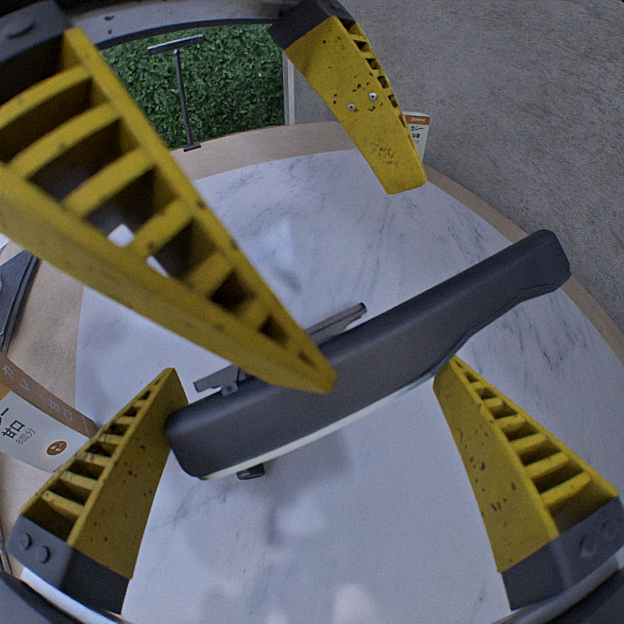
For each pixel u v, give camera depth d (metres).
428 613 0.135
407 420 0.260
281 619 0.141
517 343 0.312
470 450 0.065
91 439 0.059
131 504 0.053
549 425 0.238
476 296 0.082
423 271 0.393
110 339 0.319
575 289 0.384
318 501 0.214
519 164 0.478
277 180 0.580
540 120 0.366
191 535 0.188
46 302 0.367
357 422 0.261
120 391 0.274
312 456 0.241
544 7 0.154
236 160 0.682
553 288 0.082
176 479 0.221
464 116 0.547
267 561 0.178
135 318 0.341
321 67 0.072
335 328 0.087
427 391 0.278
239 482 0.224
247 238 0.441
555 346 0.306
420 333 0.080
